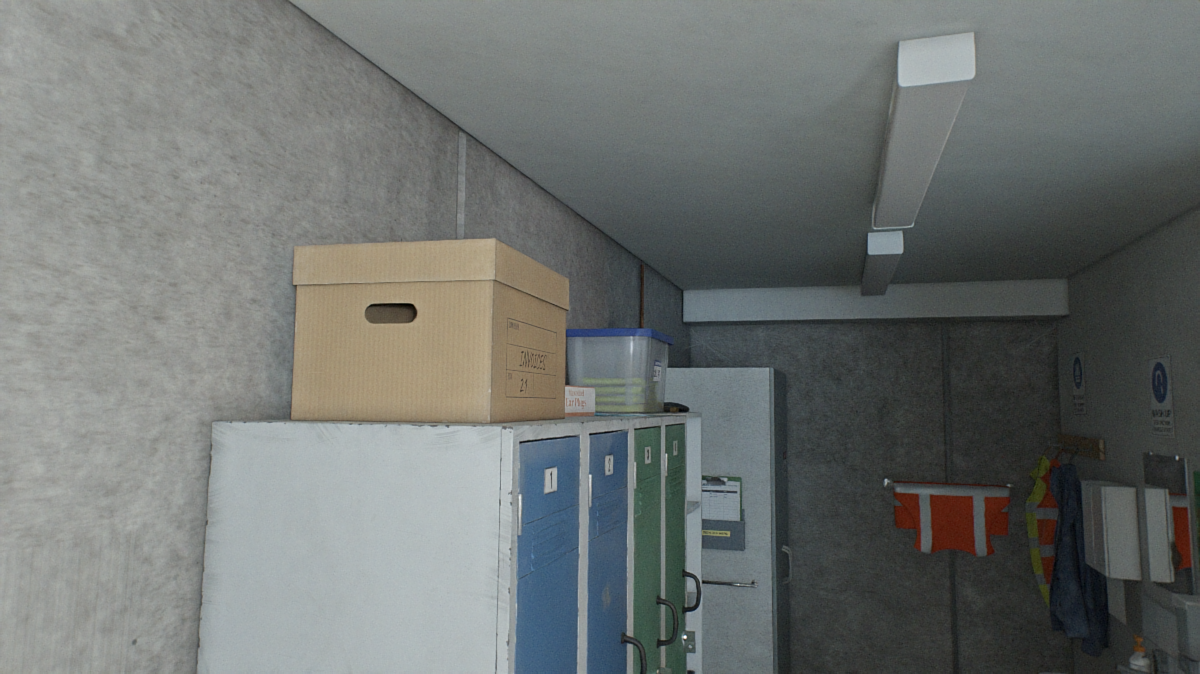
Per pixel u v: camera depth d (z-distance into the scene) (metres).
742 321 4.477
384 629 1.036
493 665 0.989
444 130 1.828
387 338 1.173
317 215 1.379
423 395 1.151
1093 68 1.545
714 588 3.704
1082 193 2.432
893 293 4.230
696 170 2.213
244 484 1.116
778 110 1.760
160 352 1.061
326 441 1.085
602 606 1.371
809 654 4.431
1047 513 3.815
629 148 2.028
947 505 4.190
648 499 1.699
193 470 1.111
